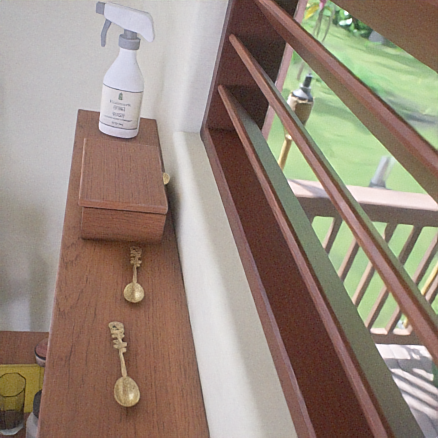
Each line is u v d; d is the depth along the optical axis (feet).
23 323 7.109
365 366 1.150
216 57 2.476
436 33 1.042
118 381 1.613
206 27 2.405
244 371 1.442
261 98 2.542
